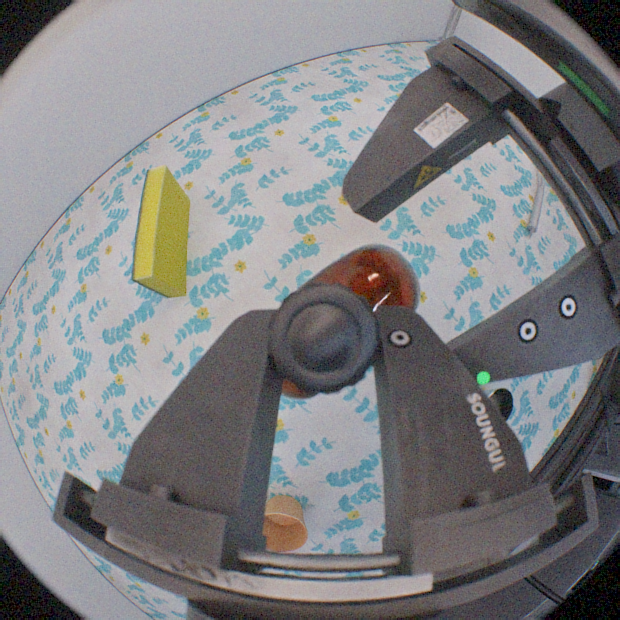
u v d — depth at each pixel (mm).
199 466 56
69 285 343
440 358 78
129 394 317
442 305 341
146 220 263
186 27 227
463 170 381
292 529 273
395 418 64
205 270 347
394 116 92
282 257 350
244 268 347
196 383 77
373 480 302
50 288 342
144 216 264
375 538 285
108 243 355
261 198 365
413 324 91
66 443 296
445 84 78
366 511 294
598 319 59
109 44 167
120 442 303
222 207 363
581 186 59
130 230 358
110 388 317
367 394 322
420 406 66
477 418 60
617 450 474
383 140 96
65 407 307
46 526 206
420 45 465
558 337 69
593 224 59
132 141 373
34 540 138
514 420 313
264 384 79
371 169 101
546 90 349
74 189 352
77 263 349
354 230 357
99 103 253
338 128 390
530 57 305
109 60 195
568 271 67
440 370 75
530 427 310
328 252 352
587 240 68
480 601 563
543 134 69
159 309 338
